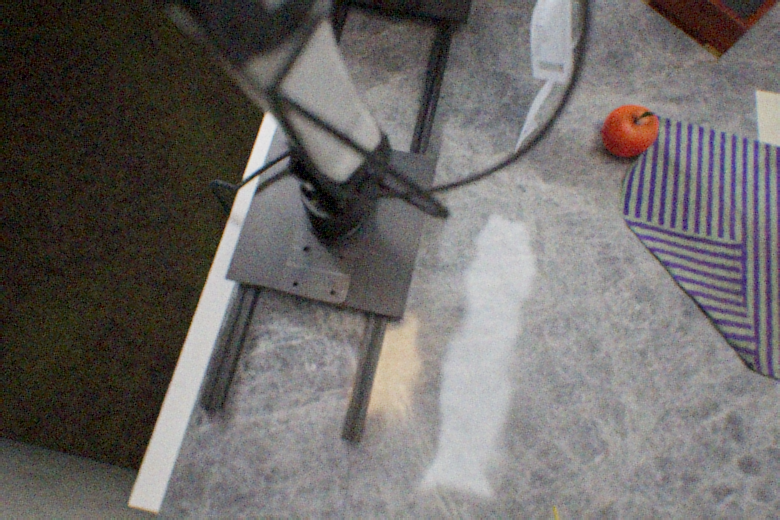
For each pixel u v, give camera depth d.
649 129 0.571
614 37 0.679
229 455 0.501
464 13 0.650
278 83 0.236
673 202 0.603
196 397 0.517
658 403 0.531
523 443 0.514
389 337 0.543
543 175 0.610
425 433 0.514
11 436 1.180
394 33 0.669
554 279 0.570
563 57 0.490
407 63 0.654
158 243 1.339
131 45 1.532
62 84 1.481
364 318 0.548
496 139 0.624
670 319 0.560
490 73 0.654
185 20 0.229
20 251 1.319
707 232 0.593
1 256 1.314
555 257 0.578
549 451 0.512
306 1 0.204
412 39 0.667
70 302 1.282
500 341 0.546
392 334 0.544
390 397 0.523
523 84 0.650
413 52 0.660
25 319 1.265
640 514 0.497
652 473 0.509
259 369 0.528
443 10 0.650
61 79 1.486
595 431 0.520
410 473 0.501
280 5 0.194
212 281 0.558
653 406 0.530
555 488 0.502
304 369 0.529
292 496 0.491
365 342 0.520
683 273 0.566
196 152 1.427
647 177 0.613
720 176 0.617
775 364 0.546
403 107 0.633
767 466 0.515
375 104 0.633
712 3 0.633
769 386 0.540
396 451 0.507
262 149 0.612
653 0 0.687
